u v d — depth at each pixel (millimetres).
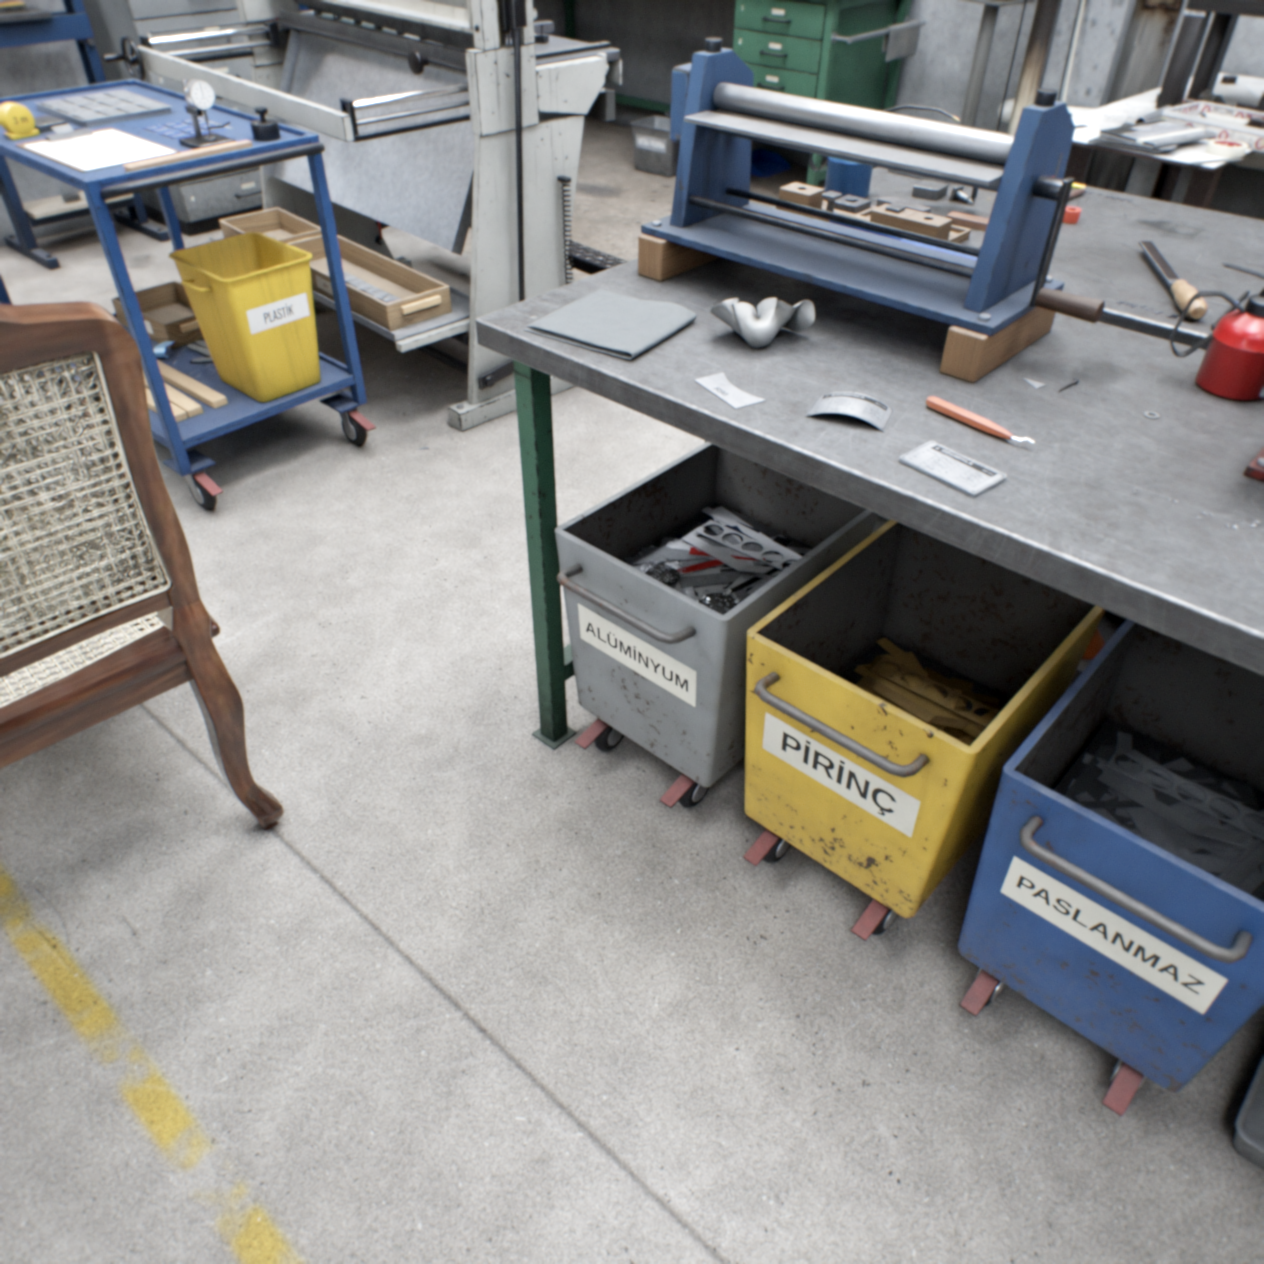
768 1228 1278
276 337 2544
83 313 1118
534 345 1349
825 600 1560
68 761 1896
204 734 1953
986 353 1242
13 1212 1288
